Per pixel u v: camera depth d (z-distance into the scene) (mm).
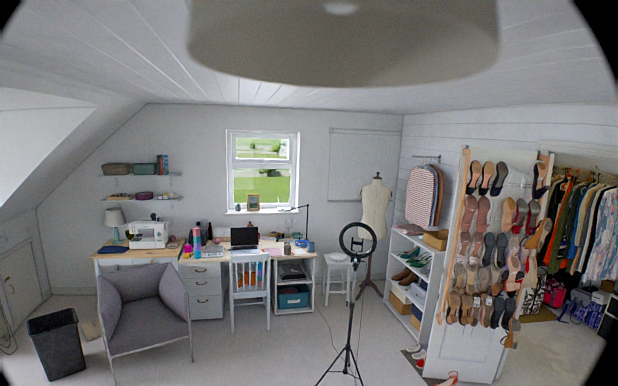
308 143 3631
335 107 3286
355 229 4017
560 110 1778
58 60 1168
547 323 3115
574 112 1677
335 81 500
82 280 3455
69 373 2208
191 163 3417
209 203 3559
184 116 3289
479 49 318
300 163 3667
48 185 2900
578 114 1649
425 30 405
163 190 3422
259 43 445
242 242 3356
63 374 2171
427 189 2989
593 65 859
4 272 2569
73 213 3269
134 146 3253
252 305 3511
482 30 202
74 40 921
